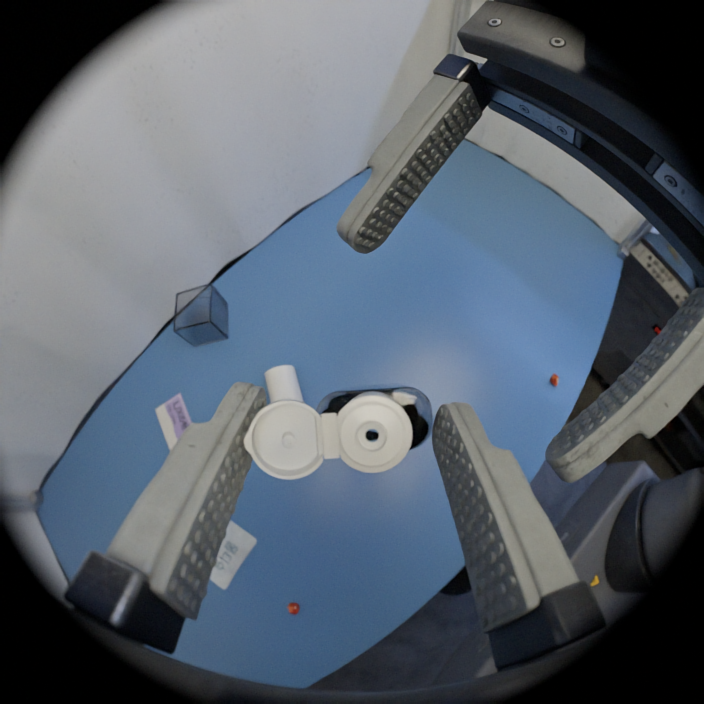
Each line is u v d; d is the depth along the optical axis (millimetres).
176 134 296
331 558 369
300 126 443
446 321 504
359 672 765
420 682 715
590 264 544
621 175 56
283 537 384
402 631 857
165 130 279
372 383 470
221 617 321
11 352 250
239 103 329
